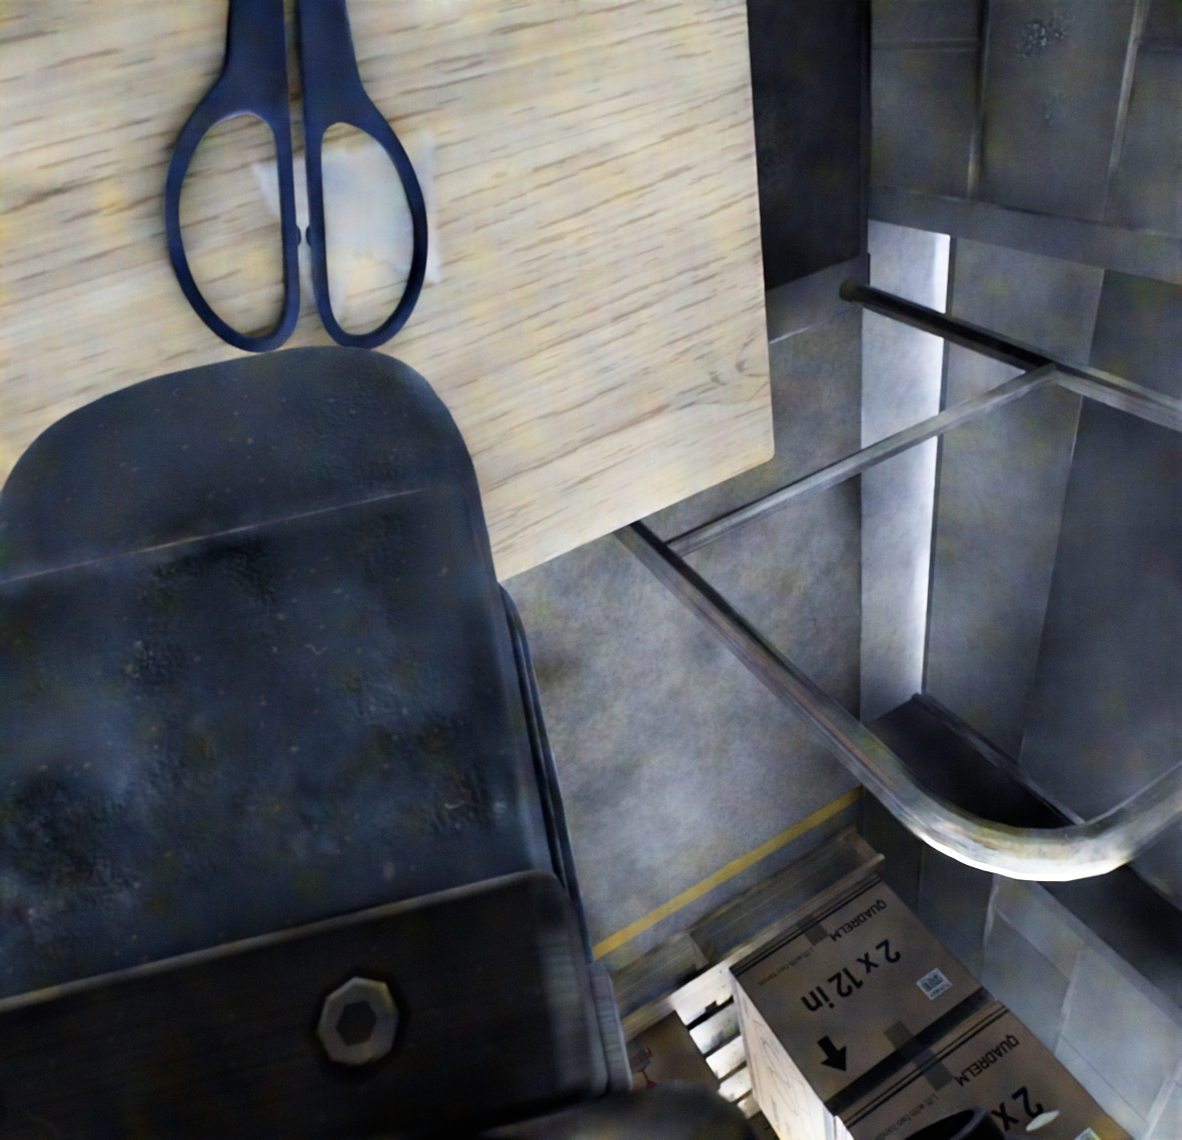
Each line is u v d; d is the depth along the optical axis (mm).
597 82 182
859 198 1081
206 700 53
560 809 84
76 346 160
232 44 146
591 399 217
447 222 181
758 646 638
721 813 1923
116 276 158
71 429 70
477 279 189
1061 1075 1712
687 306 218
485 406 204
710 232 211
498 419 208
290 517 62
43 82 141
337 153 165
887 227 1368
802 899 2288
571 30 175
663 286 212
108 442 68
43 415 163
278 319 174
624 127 189
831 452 1552
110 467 67
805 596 1706
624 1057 74
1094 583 1451
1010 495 1538
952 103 1127
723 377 233
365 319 182
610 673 1550
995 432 1509
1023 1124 1656
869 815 2195
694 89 192
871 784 543
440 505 61
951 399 1572
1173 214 936
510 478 217
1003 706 1796
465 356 196
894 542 1753
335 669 54
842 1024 1867
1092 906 1587
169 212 153
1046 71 998
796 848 2149
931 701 2030
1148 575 1348
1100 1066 1724
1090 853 477
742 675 1730
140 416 70
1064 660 1586
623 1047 76
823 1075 1794
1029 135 1049
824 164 1034
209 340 170
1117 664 1477
